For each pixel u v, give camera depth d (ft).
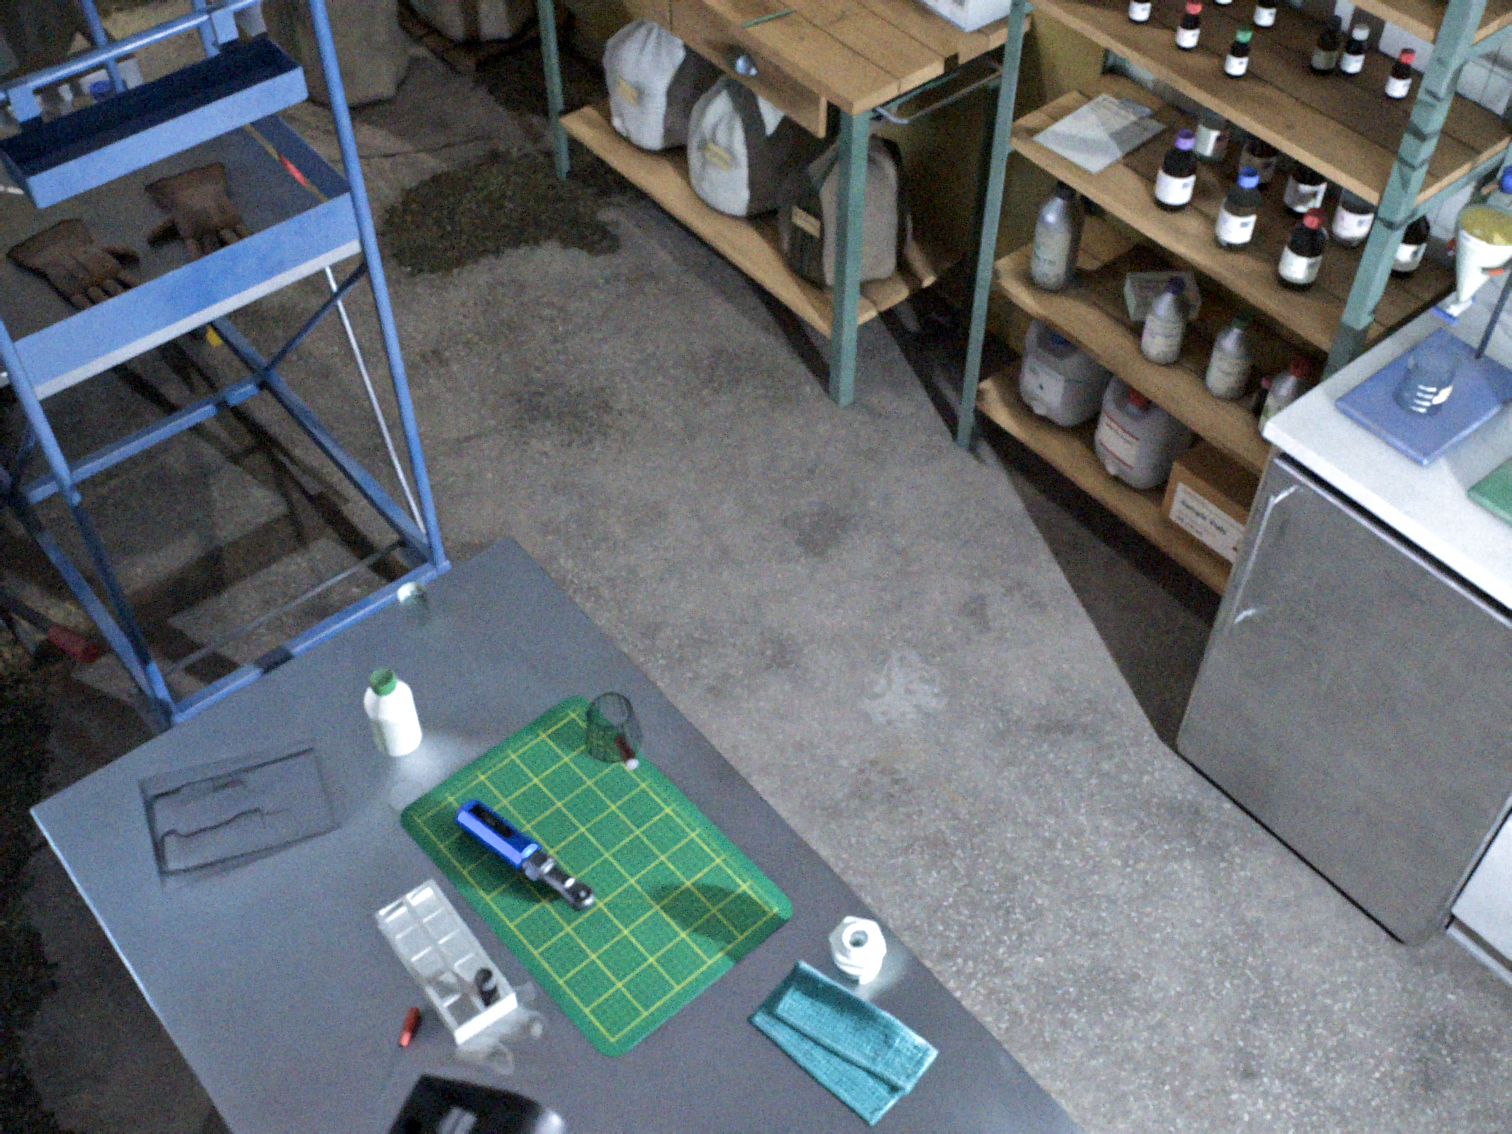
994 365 13.070
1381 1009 9.554
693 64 13.371
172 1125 9.152
